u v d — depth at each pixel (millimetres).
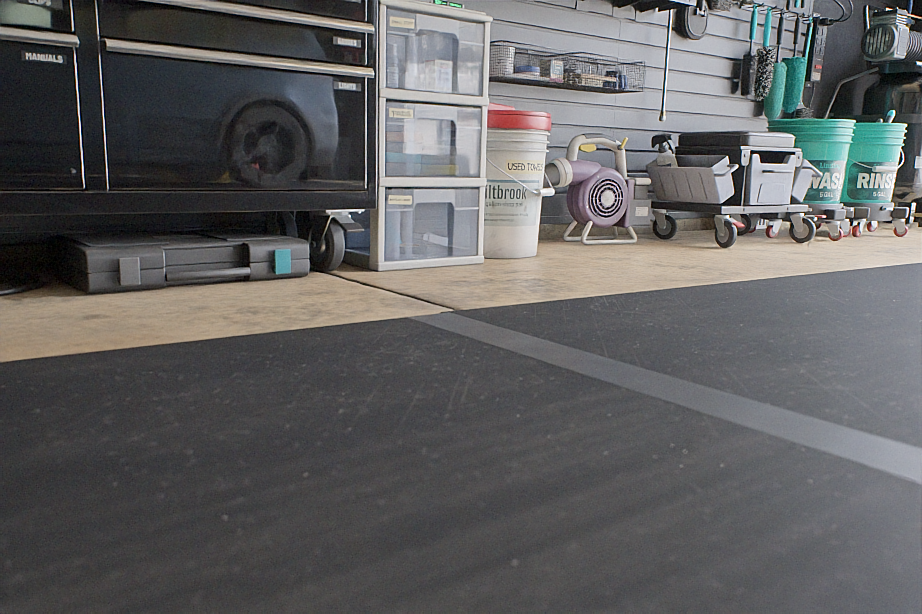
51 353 1023
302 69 1558
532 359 1041
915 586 503
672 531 566
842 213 2856
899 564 530
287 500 598
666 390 915
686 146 2715
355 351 1058
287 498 602
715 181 2509
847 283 1809
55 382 884
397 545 534
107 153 1399
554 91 2621
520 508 595
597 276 1843
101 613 449
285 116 1585
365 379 927
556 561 518
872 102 3582
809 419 825
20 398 826
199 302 1393
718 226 2557
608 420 803
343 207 1699
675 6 2796
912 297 1635
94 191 1394
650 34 2861
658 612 464
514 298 1520
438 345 1105
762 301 1538
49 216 1759
